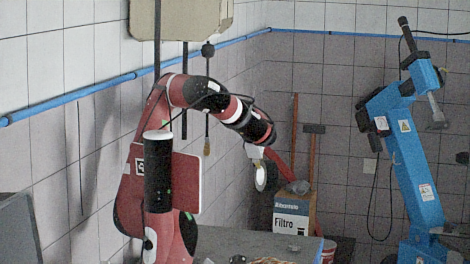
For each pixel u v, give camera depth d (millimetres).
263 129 2300
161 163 1866
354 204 4648
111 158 2317
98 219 2245
